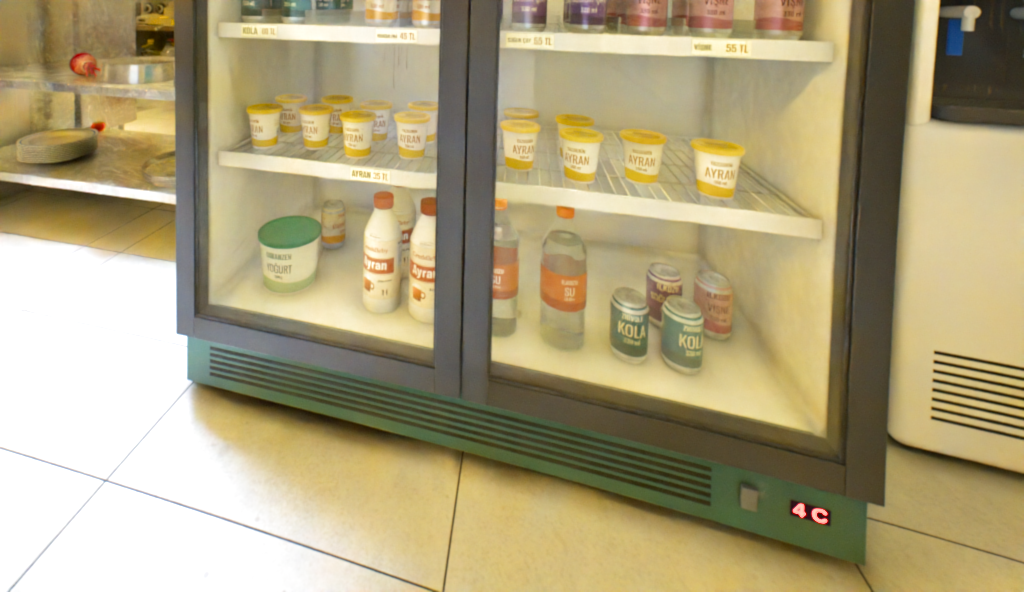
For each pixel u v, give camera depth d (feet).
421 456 2.920
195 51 3.113
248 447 2.958
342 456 2.910
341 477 2.785
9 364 3.605
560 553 2.443
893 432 3.100
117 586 2.284
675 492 2.590
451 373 2.771
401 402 2.967
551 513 2.625
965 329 2.952
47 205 6.317
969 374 2.961
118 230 5.657
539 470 2.771
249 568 2.352
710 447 2.445
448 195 2.718
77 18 7.223
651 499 2.625
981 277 2.918
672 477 2.590
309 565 2.366
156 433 3.046
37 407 3.235
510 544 2.474
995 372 2.930
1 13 6.411
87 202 6.420
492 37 2.606
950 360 2.980
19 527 2.529
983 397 2.952
